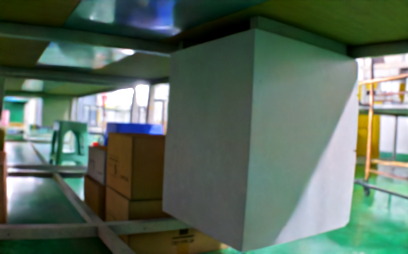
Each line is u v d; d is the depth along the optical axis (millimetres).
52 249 1178
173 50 1164
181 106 1040
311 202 885
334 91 925
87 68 1826
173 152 1069
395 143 4383
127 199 1164
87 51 1340
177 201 1033
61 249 1193
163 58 1449
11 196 1866
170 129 1093
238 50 816
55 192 2129
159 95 14145
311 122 873
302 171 860
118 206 1244
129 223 1095
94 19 883
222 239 829
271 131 798
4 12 787
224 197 833
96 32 1027
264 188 792
